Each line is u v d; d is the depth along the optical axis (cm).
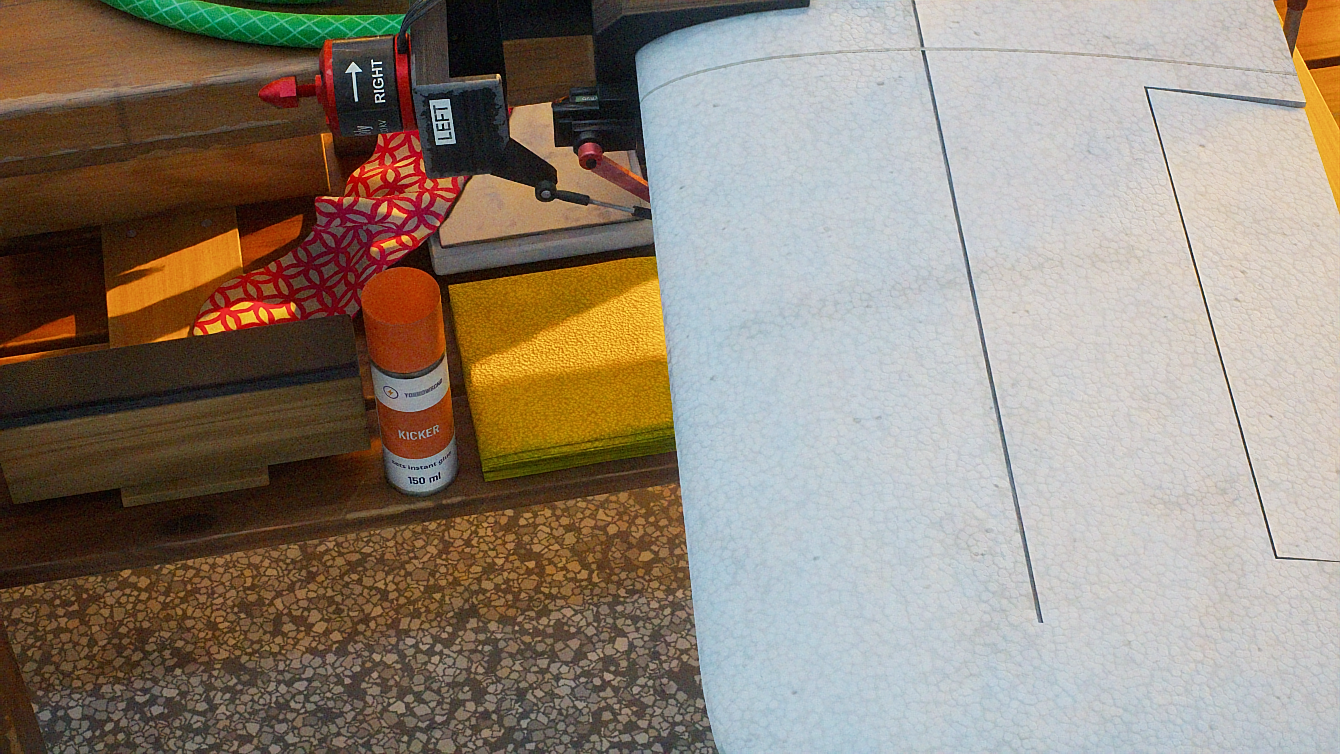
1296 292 87.0
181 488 161.9
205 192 176.2
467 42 95.6
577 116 94.8
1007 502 79.2
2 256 177.4
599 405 164.1
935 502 79.1
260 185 176.7
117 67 115.5
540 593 185.9
